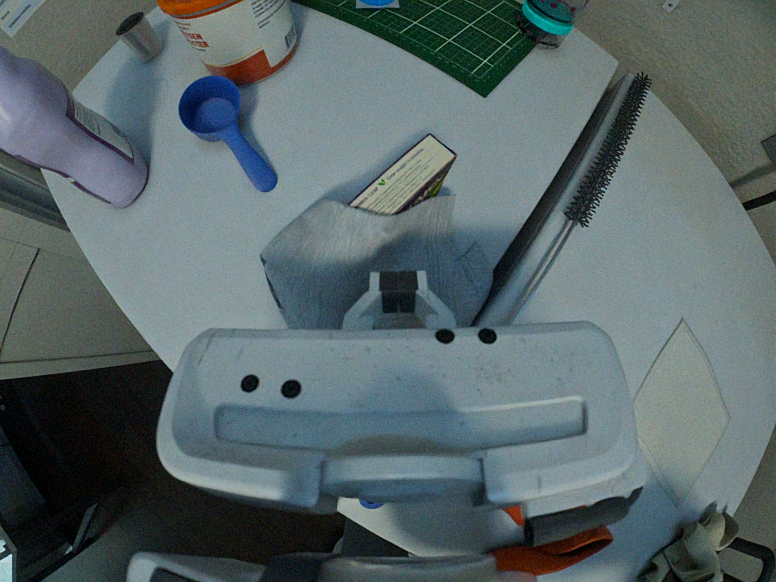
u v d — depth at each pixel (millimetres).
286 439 101
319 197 272
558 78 304
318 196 272
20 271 357
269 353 124
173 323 253
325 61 291
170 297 256
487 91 290
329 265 209
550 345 122
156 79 284
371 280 167
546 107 296
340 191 274
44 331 490
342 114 283
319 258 210
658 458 255
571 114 298
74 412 1097
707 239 292
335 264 209
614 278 276
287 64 288
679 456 256
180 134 275
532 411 105
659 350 270
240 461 85
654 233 286
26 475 964
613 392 104
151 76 284
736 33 173
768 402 271
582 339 123
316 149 278
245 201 269
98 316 677
